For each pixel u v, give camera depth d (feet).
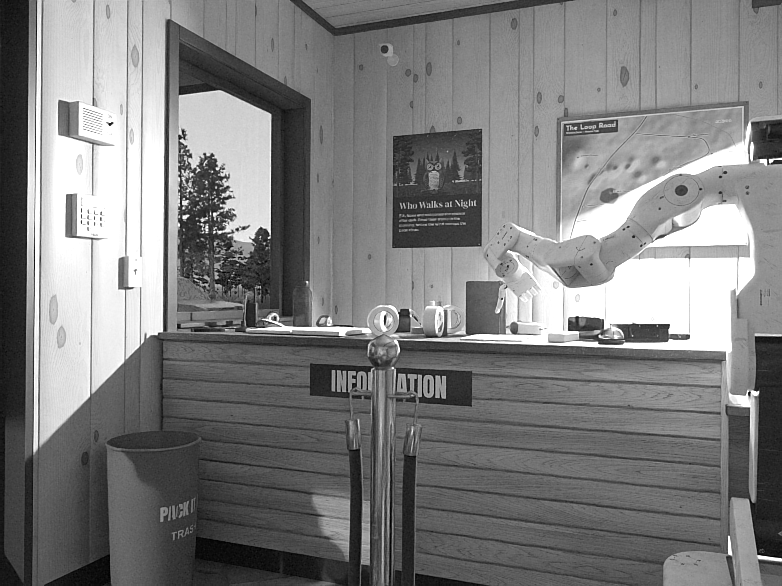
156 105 9.097
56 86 7.587
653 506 6.857
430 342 7.620
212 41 10.230
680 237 11.568
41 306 7.415
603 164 12.039
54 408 7.581
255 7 11.329
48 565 7.516
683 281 11.585
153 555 7.577
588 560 7.087
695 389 6.721
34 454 7.341
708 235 11.408
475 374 7.585
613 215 11.971
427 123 13.302
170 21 9.269
